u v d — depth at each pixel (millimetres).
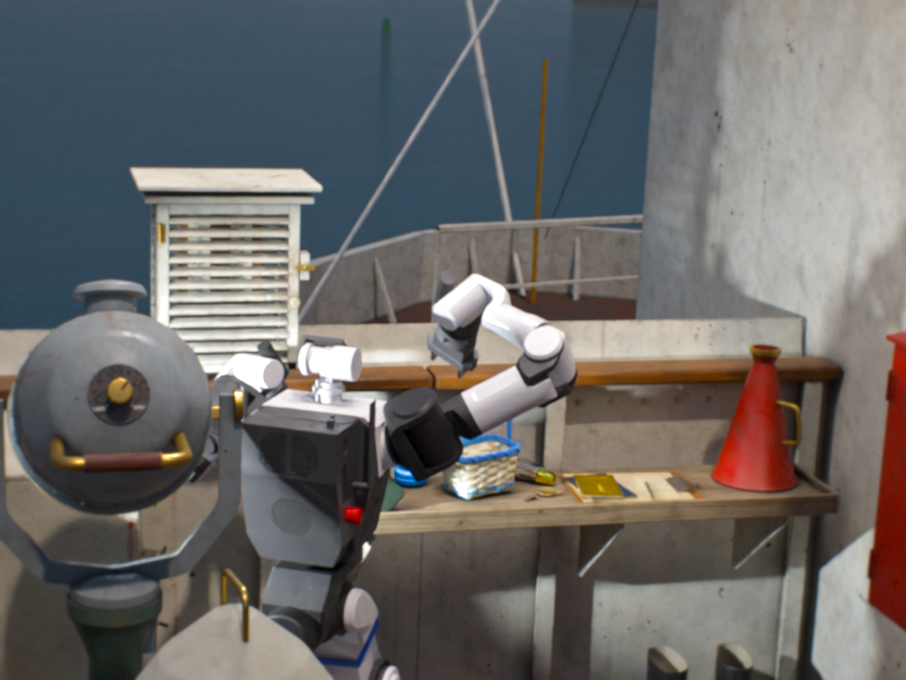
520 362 3147
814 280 4455
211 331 3770
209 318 3762
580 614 4373
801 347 4538
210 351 3765
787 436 4118
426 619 4270
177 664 2143
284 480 3087
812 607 4513
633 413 4266
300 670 2165
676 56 5369
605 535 4062
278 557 3180
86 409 2672
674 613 4440
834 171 4333
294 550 3160
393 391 4095
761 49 4749
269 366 3624
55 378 2691
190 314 3936
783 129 4619
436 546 4226
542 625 4280
